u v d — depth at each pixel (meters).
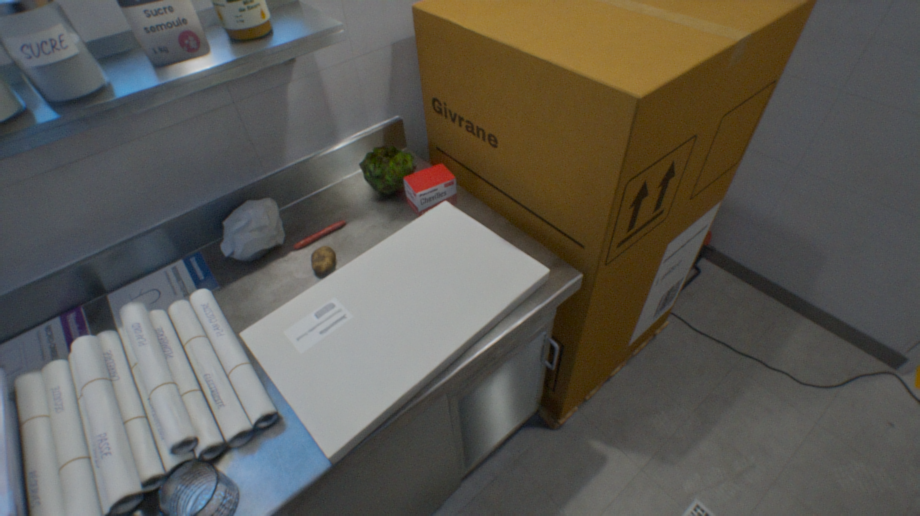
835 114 1.509
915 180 1.430
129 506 0.695
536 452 1.622
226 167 1.090
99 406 0.771
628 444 1.622
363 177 1.185
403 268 0.994
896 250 1.563
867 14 1.330
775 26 0.929
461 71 1.067
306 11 0.935
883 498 1.460
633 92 0.743
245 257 1.062
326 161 1.234
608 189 0.885
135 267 1.060
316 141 1.205
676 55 0.825
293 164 1.192
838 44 1.415
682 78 0.791
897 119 1.393
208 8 0.892
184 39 0.775
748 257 2.015
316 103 1.148
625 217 0.971
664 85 0.763
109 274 1.031
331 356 0.852
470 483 1.564
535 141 0.983
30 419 0.800
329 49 1.094
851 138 1.507
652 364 1.829
